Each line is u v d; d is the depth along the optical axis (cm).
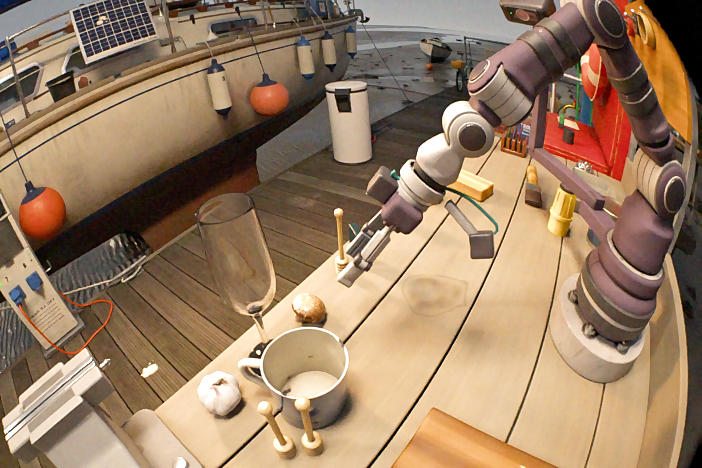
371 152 282.8
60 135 166.2
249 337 45.7
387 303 46.5
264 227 226.6
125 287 200.4
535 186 61.5
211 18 249.9
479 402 32.3
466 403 32.7
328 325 45.2
